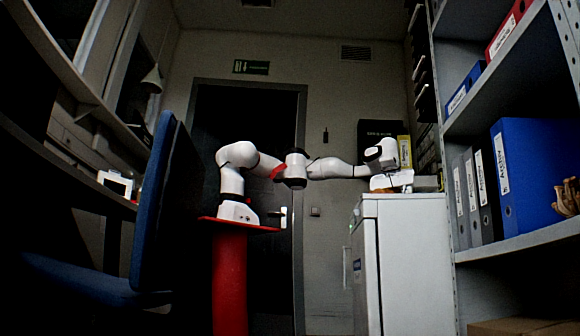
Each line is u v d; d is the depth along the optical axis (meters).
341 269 2.599
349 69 3.513
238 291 1.284
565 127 1.027
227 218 1.429
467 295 1.116
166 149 0.735
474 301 1.107
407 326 1.061
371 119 3.139
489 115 1.257
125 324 1.615
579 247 1.006
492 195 1.020
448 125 1.330
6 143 0.517
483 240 1.014
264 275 2.444
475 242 1.071
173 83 3.047
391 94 3.470
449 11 1.487
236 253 1.364
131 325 1.647
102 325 0.998
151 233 0.633
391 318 1.068
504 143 0.968
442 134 1.378
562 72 1.036
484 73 1.064
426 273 1.173
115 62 2.023
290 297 2.401
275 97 3.222
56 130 1.323
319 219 2.770
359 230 1.336
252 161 1.602
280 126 3.099
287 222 2.706
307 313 2.357
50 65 1.267
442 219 1.287
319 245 2.662
